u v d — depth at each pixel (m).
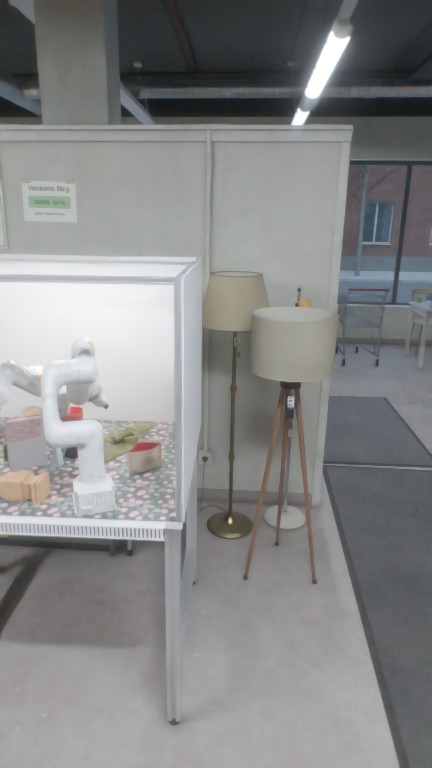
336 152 2.630
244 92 5.189
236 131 2.624
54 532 1.565
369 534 2.952
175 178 2.728
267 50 5.517
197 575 2.601
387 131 6.762
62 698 1.924
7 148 2.749
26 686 1.971
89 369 1.613
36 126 2.679
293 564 2.693
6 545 2.820
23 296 2.198
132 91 5.254
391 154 6.840
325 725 1.833
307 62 5.914
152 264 2.129
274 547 2.832
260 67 6.128
